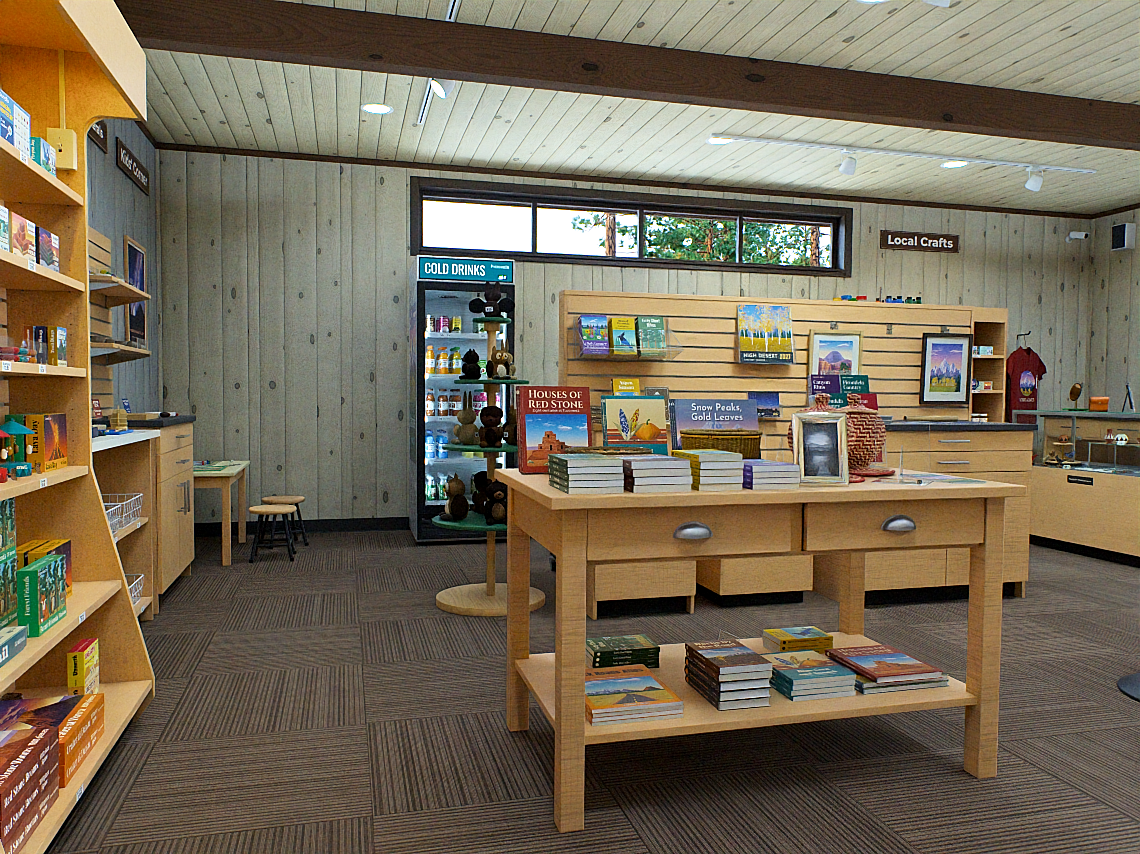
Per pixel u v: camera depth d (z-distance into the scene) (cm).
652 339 421.5
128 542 378.1
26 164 208.6
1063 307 787.7
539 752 244.1
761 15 382.2
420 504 568.0
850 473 245.6
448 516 407.2
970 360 475.1
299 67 447.6
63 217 253.0
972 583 231.0
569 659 197.6
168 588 441.6
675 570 395.8
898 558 414.9
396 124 541.2
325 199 614.6
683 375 435.6
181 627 370.7
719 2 369.9
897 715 274.6
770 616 397.0
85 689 232.1
